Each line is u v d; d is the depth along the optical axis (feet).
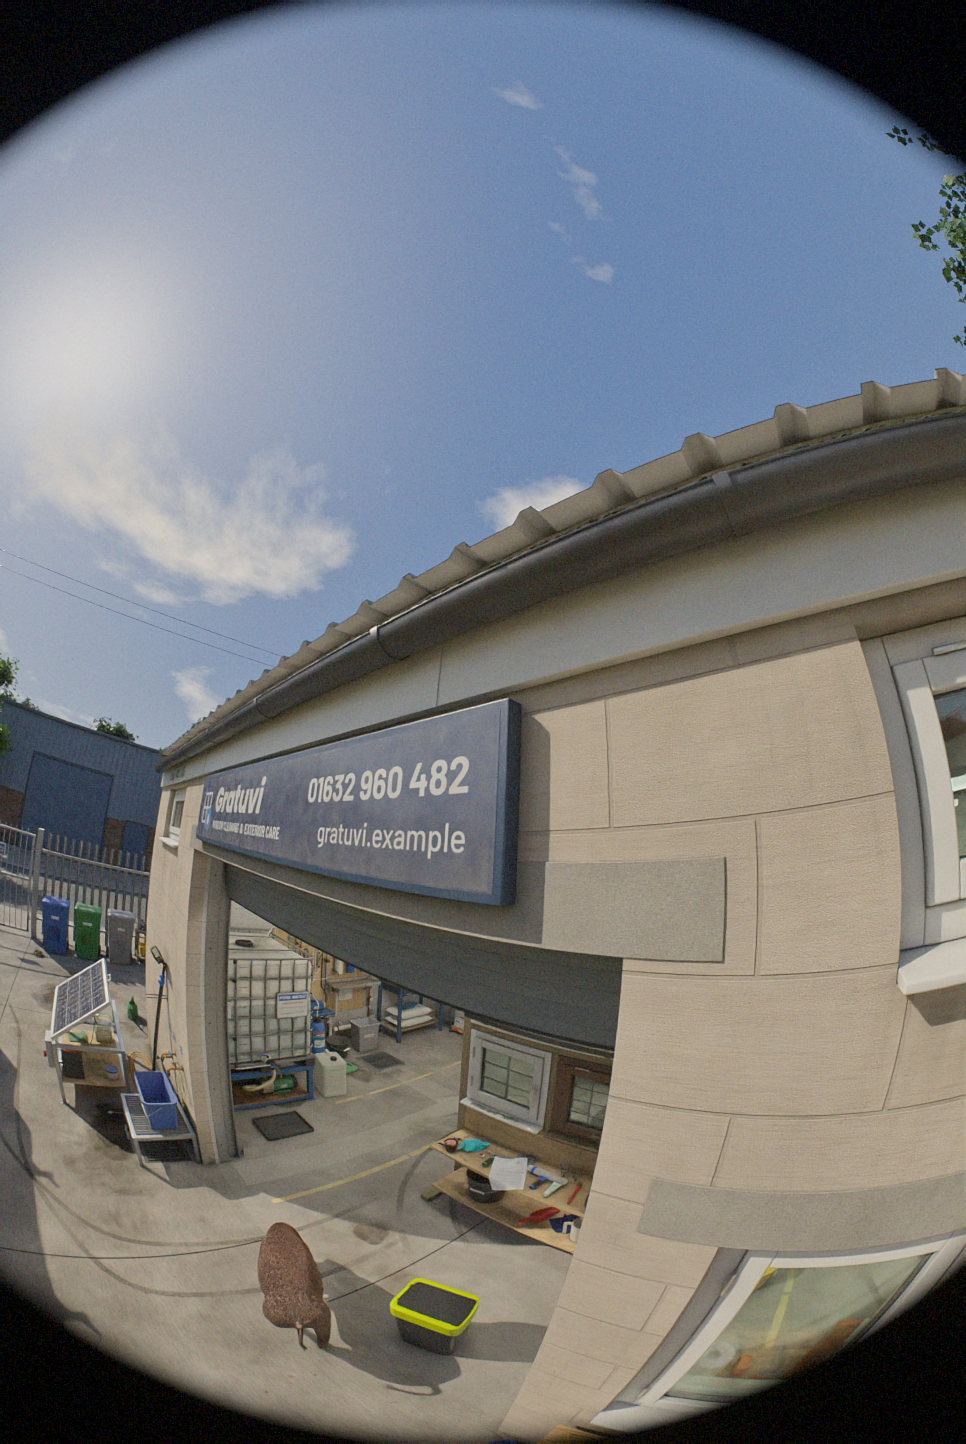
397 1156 6.538
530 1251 3.238
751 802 1.581
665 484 2.339
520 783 2.476
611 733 2.177
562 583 2.299
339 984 14.175
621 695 2.202
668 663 2.062
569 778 2.266
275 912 5.770
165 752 12.207
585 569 2.171
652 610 2.104
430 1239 3.600
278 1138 6.244
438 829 2.597
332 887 3.419
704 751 1.805
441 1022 16.067
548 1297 1.914
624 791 2.026
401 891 2.653
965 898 0.825
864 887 1.110
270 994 9.144
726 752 1.728
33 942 11.378
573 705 2.394
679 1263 0.614
